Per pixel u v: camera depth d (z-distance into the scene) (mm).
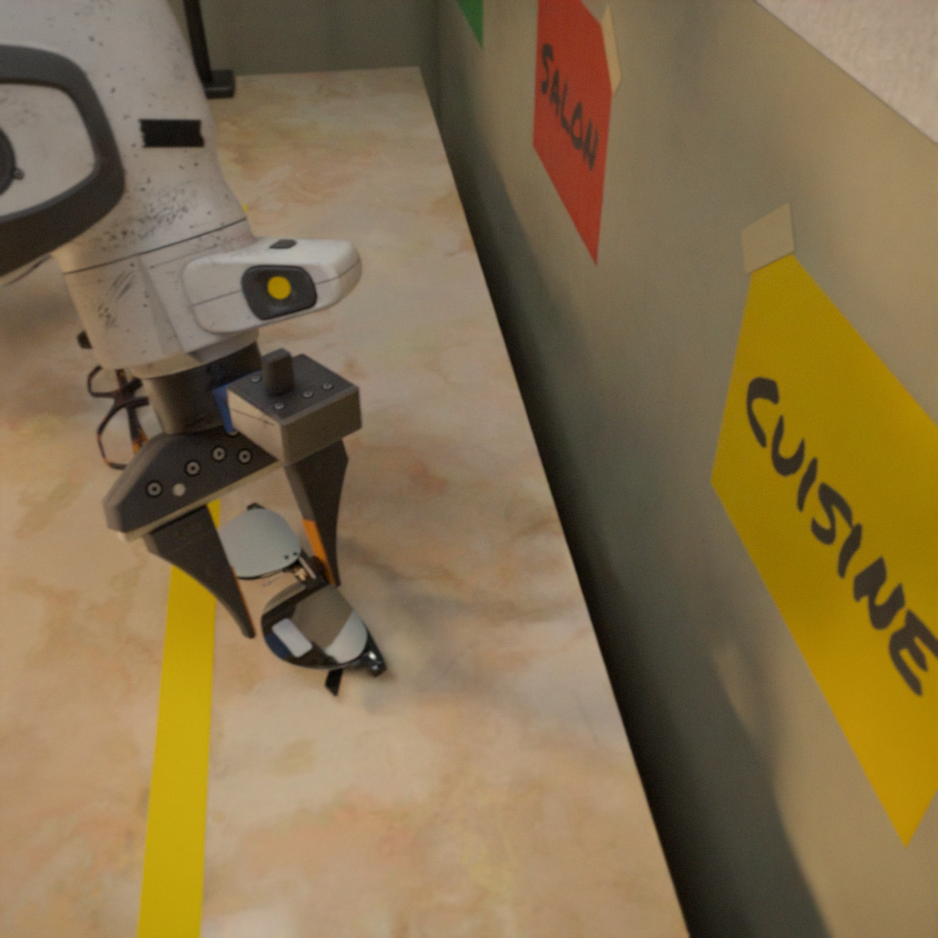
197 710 510
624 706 769
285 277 449
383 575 580
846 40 359
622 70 606
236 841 457
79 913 432
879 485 368
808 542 430
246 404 432
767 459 462
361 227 902
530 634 547
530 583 575
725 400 503
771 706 489
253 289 450
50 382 725
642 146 585
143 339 451
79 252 442
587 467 801
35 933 426
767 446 460
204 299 448
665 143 547
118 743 496
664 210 560
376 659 518
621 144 623
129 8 423
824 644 426
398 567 585
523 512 620
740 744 536
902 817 379
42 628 551
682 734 634
